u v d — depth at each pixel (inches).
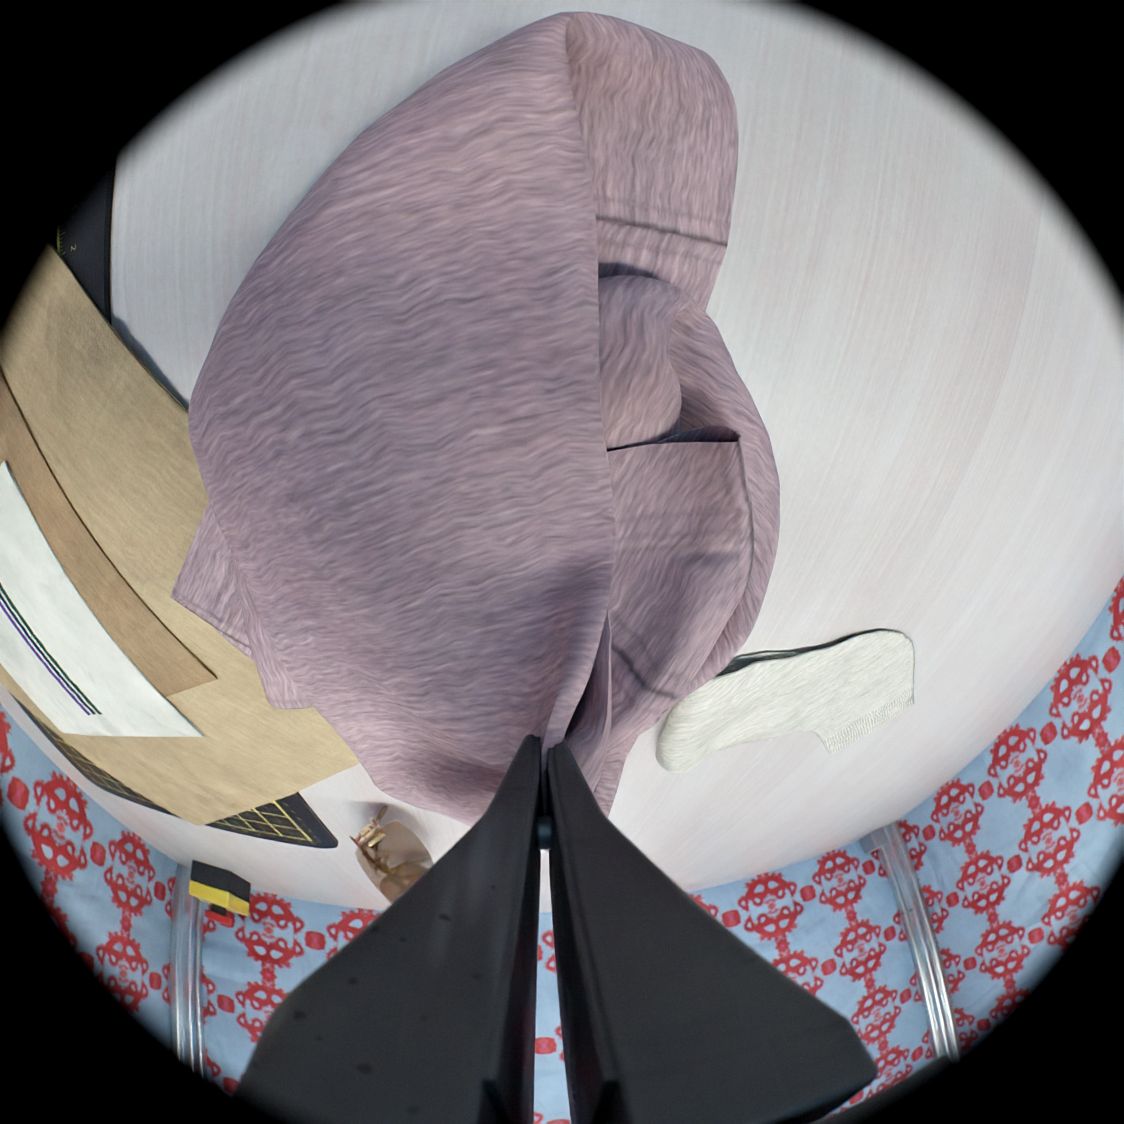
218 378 2.75
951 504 5.70
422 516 3.41
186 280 2.60
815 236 3.21
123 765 7.95
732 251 3.35
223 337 2.61
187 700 6.18
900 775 15.86
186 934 13.33
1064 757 13.12
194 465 3.79
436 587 3.71
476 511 3.53
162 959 10.78
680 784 10.52
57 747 7.62
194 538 4.28
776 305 3.72
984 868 16.52
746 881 24.31
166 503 3.94
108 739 7.05
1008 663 10.99
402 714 4.44
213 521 4.24
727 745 8.89
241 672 5.91
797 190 2.89
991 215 2.55
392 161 2.02
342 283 2.55
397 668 3.97
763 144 2.57
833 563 6.16
